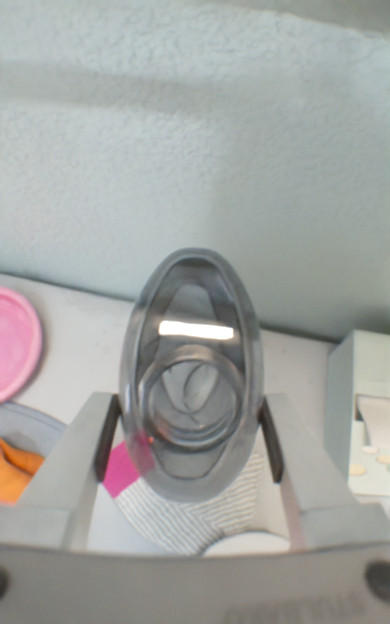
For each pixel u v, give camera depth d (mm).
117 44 161
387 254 256
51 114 207
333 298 324
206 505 298
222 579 51
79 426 104
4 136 229
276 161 208
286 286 324
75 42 163
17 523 69
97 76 179
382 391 286
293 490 85
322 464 92
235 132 196
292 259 288
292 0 129
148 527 295
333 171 204
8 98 199
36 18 154
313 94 165
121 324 382
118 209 278
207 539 292
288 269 301
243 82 168
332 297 323
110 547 290
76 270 382
